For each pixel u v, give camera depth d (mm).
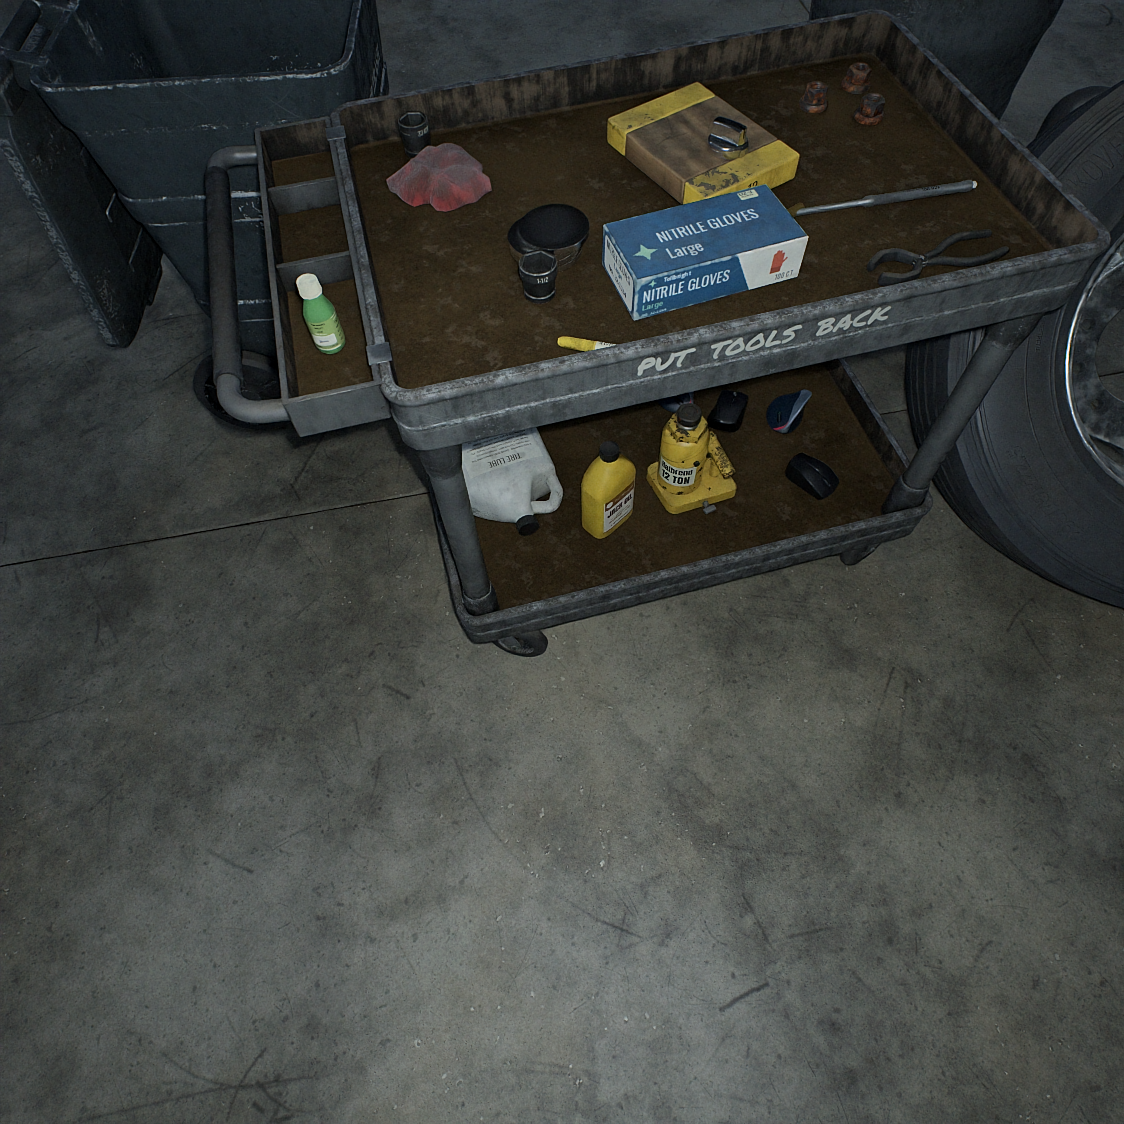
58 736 1572
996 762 1484
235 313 986
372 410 929
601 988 1310
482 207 1164
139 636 1684
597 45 2898
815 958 1323
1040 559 1443
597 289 1063
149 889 1416
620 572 1508
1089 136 1270
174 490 1886
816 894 1375
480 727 1552
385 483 1876
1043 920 1342
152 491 1887
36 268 2335
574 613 1471
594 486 1420
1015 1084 1225
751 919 1357
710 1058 1255
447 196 1151
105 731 1575
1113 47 2766
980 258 1051
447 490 1081
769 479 1612
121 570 1772
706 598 1686
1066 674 1570
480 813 1466
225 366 923
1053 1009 1275
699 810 1455
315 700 1594
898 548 1735
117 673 1640
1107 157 1265
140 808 1492
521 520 1487
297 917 1383
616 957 1334
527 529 1497
